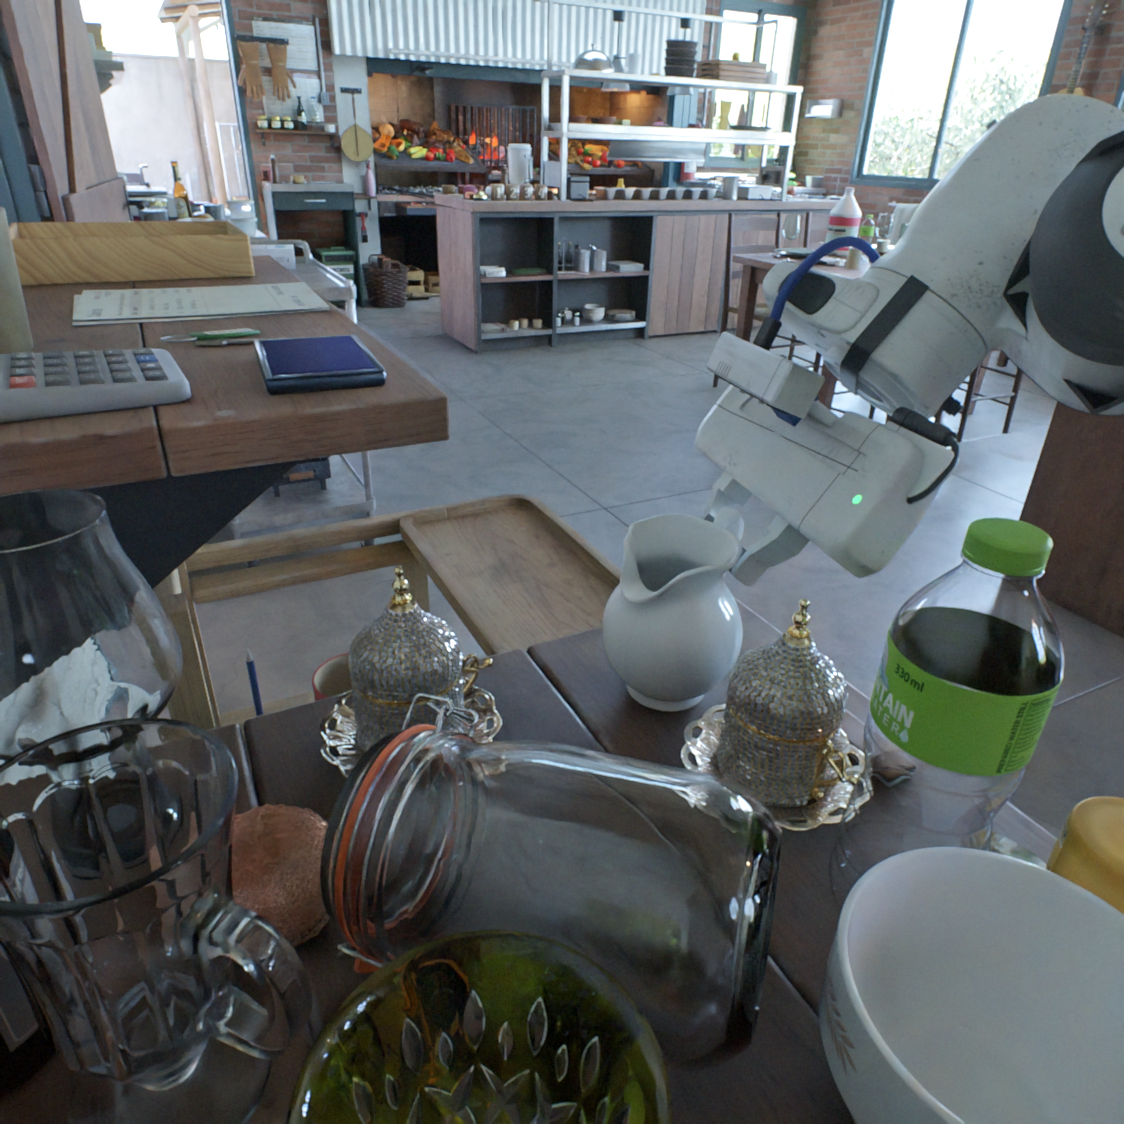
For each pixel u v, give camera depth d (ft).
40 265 2.662
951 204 1.450
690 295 18.541
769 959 1.188
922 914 1.054
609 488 10.440
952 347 1.460
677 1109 0.998
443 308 17.922
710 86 16.796
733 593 8.081
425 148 22.543
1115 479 7.322
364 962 1.102
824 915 1.257
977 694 0.964
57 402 1.464
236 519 7.849
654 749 1.591
